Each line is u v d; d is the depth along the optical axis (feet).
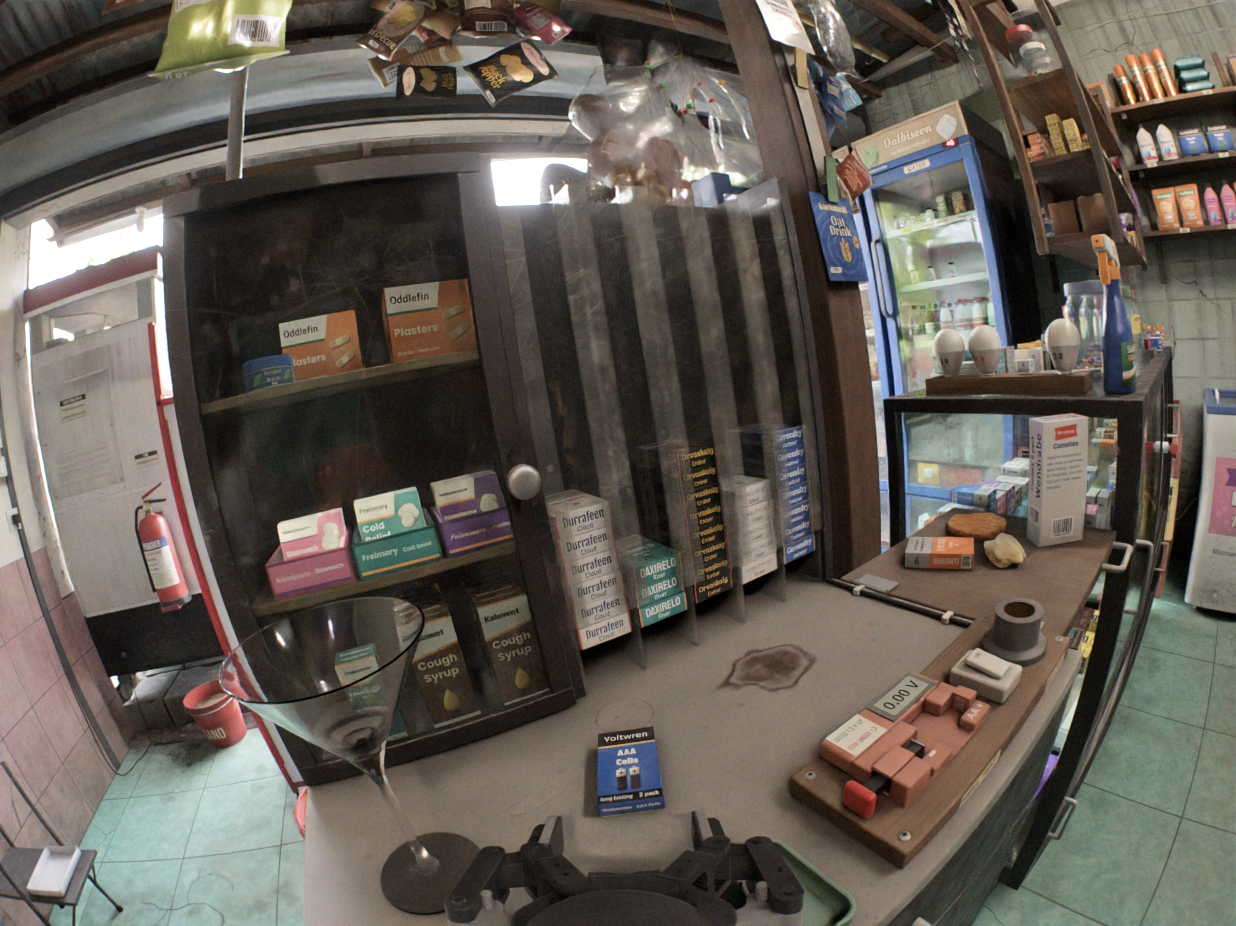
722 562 1.698
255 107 4.260
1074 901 1.613
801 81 1.957
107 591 4.752
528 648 1.428
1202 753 1.926
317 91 4.527
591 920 0.341
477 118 6.072
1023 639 1.012
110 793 3.384
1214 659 2.742
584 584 1.465
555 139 8.699
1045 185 3.684
